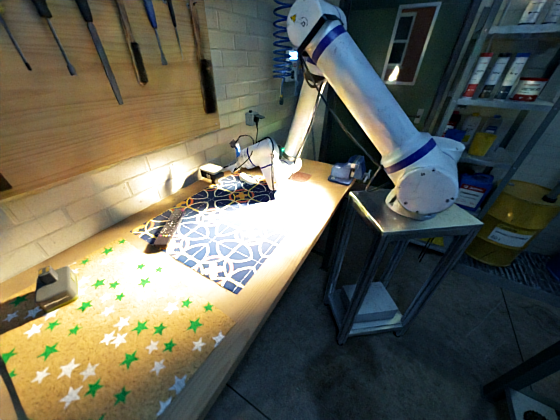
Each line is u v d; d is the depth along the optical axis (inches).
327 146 98.93
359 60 24.66
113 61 28.37
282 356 51.42
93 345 20.37
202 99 41.89
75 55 25.18
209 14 38.63
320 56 25.80
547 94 56.60
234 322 22.26
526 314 60.40
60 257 29.45
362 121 26.94
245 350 21.14
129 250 30.38
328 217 37.41
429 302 63.16
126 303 23.86
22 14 21.16
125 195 35.70
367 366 49.89
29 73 22.66
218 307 23.78
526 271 67.78
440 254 78.76
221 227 34.87
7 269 26.31
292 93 72.26
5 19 20.43
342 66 24.99
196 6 35.44
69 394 17.40
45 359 19.39
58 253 30.05
